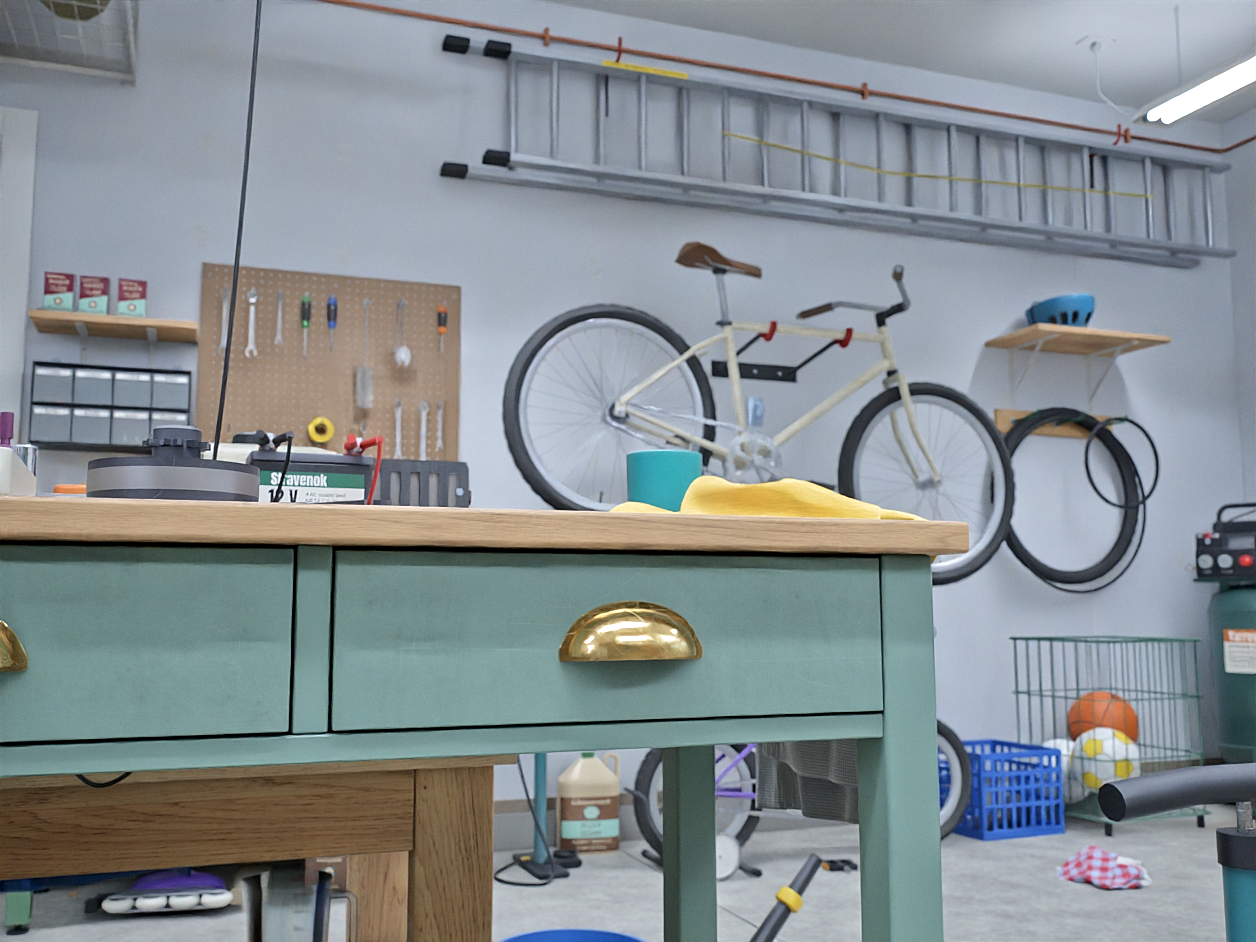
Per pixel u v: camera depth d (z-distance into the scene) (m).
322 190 3.585
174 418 3.215
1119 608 4.449
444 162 3.656
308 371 3.485
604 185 3.839
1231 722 4.174
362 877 1.740
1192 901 2.922
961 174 4.421
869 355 4.192
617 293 3.883
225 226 3.474
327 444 3.481
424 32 3.753
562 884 3.110
